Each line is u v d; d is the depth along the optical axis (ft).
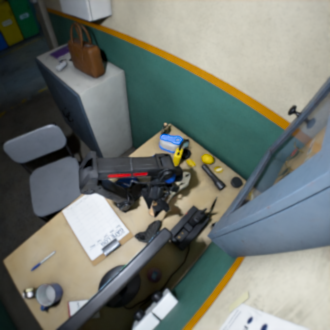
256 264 0.949
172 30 2.301
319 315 0.361
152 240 1.297
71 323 0.943
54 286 1.933
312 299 0.429
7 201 5.002
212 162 3.147
